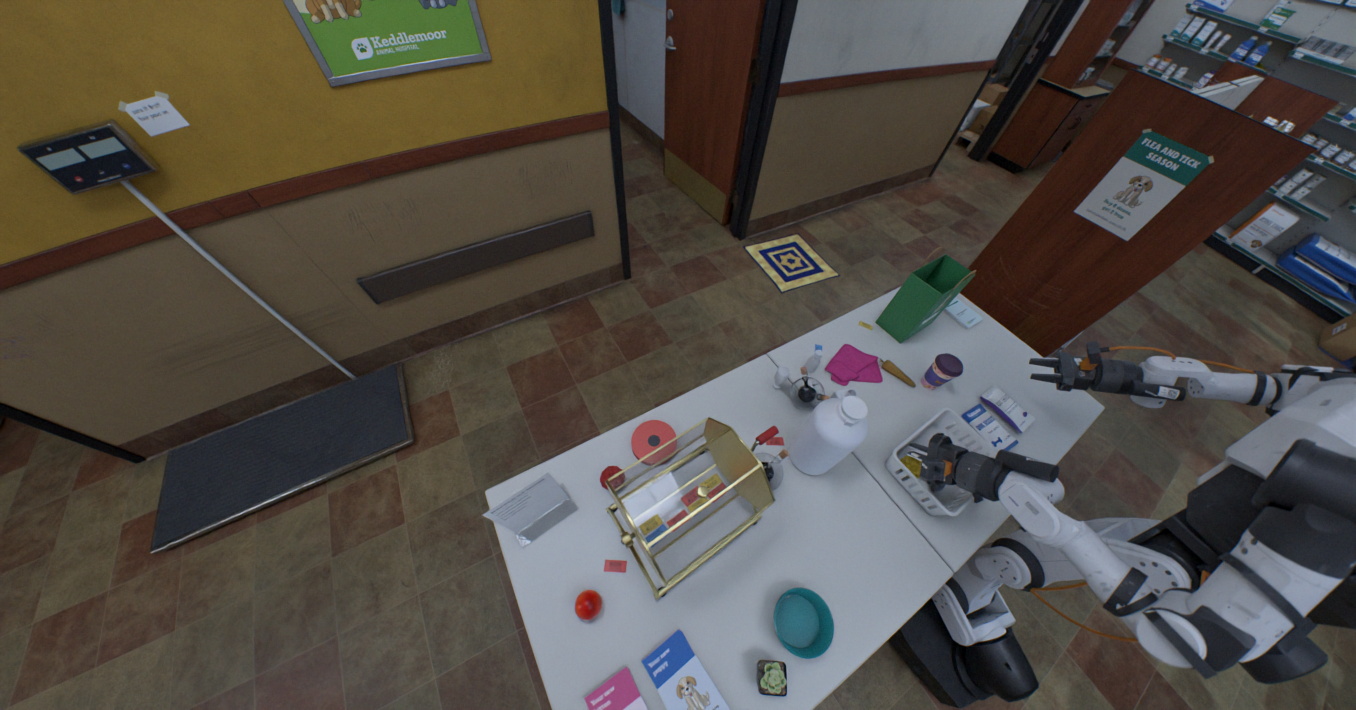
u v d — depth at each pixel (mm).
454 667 1227
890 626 759
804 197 2764
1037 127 3376
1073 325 1939
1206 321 2502
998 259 2154
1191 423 1945
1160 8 3019
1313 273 2601
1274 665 477
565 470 935
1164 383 771
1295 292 2746
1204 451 1836
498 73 1291
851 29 1878
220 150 1041
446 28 1123
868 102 2352
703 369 2032
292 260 1369
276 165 1145
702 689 679
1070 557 578
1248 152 1175
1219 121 1212
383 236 1491
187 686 1116
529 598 767
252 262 1298
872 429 1040
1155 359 788
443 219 1571
